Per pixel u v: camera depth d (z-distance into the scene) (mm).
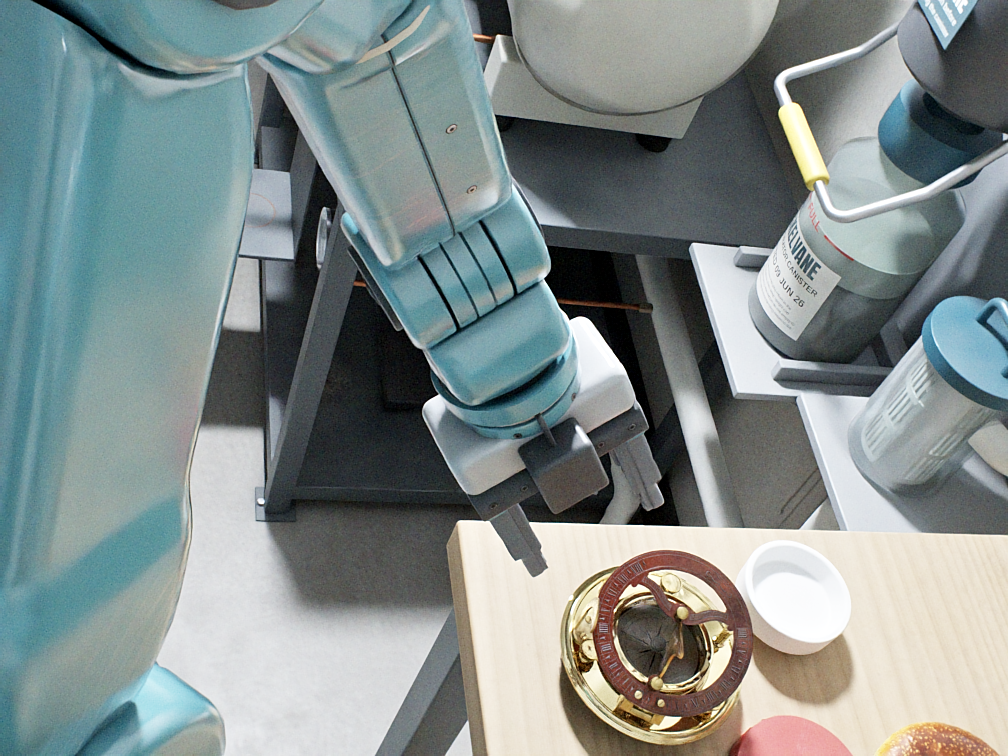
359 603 1818
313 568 1832
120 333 298
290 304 2023
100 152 261
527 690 804
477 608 831
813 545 948
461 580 850
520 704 797
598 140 1579
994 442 1084
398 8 338
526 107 1499
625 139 1596
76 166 260
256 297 2117
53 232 266
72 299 277
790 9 1724
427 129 400
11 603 319
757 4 1337
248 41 272
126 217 278
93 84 251
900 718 873
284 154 2234
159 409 330
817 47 1650
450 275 502
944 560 976
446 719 1009
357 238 503
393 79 370
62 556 325
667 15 1300
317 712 1699
